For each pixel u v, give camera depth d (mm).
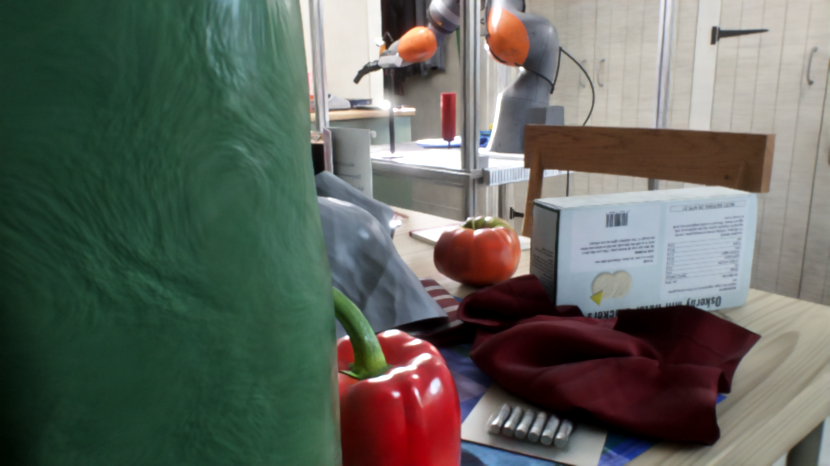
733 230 543
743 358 462
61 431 130
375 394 242
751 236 550
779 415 388
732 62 2710
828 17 2403
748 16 2629
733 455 353
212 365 144
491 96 3749
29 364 125
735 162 876
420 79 4385
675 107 2947
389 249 487
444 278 670
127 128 127
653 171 992
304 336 161
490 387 421
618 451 348
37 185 122
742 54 2672
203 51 134
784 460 523
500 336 424
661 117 2352
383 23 4405
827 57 2427
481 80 3793
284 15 153
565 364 401
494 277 612
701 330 404
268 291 150
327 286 173
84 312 129
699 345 402
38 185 122
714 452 346
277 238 153
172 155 134
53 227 124
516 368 407
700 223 531
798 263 2632
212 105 137
